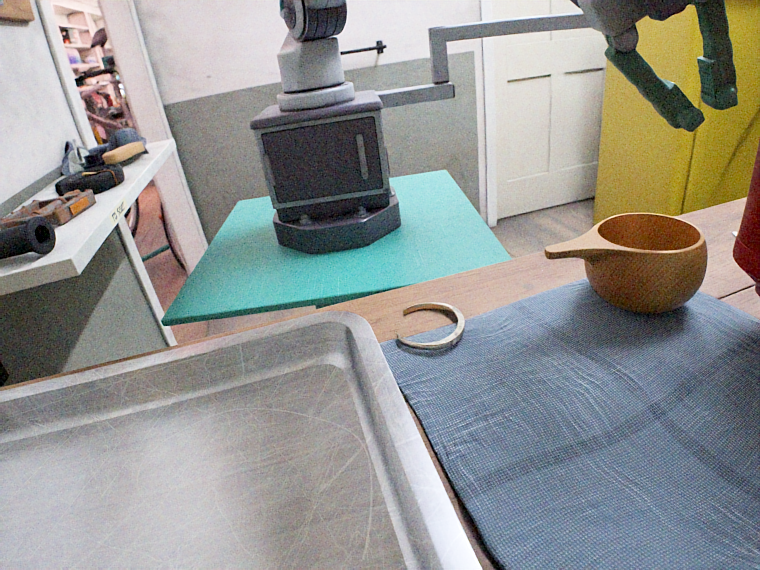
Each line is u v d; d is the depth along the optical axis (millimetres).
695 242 338
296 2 563
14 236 431
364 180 695
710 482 215
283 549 220
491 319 373
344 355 347
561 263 441
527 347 337
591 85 2507
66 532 237
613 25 286
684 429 248
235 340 340
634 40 298
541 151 2615
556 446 256
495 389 303
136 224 2738
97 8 5870
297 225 711
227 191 2189
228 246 793
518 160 2603
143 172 748
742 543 181
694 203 1581
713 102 313
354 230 694
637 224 379
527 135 2547
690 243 346
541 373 310
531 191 2703
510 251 2355
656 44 1561
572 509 219
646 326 336
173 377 332
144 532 235
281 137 658
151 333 1201
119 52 1724
